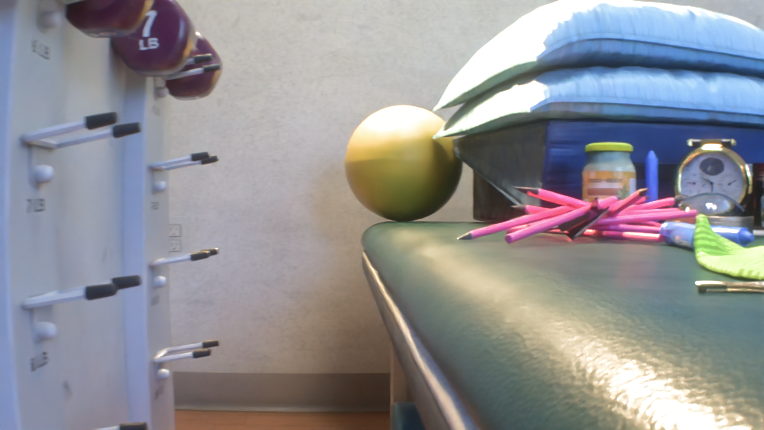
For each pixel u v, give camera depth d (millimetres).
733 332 146
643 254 438
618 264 358
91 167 586
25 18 386
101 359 606
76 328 546
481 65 1061
